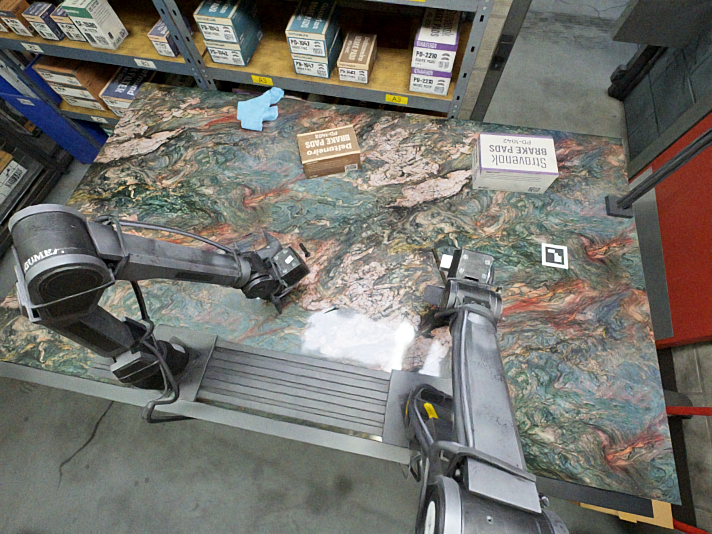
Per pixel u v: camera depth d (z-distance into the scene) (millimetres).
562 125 2033
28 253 290
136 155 932
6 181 1763
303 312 738
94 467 1351
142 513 1284
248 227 829
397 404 615
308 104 997
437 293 600
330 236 814
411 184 871
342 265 782
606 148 904
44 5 1140
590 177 867
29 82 1399
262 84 1135
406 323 723
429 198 852
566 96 2131
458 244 797
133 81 1439
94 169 915
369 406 620
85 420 1422
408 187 867
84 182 898
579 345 695
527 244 793
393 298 746
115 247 341
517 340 702
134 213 854
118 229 351
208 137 953
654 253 1416
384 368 686
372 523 1255
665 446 618
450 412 444
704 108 1362
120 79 1446
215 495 1303
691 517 1172
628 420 637
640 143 1856
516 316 723
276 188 875
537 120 2054
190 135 958
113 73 1514
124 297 762
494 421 263
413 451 627
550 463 611
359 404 622
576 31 2389
